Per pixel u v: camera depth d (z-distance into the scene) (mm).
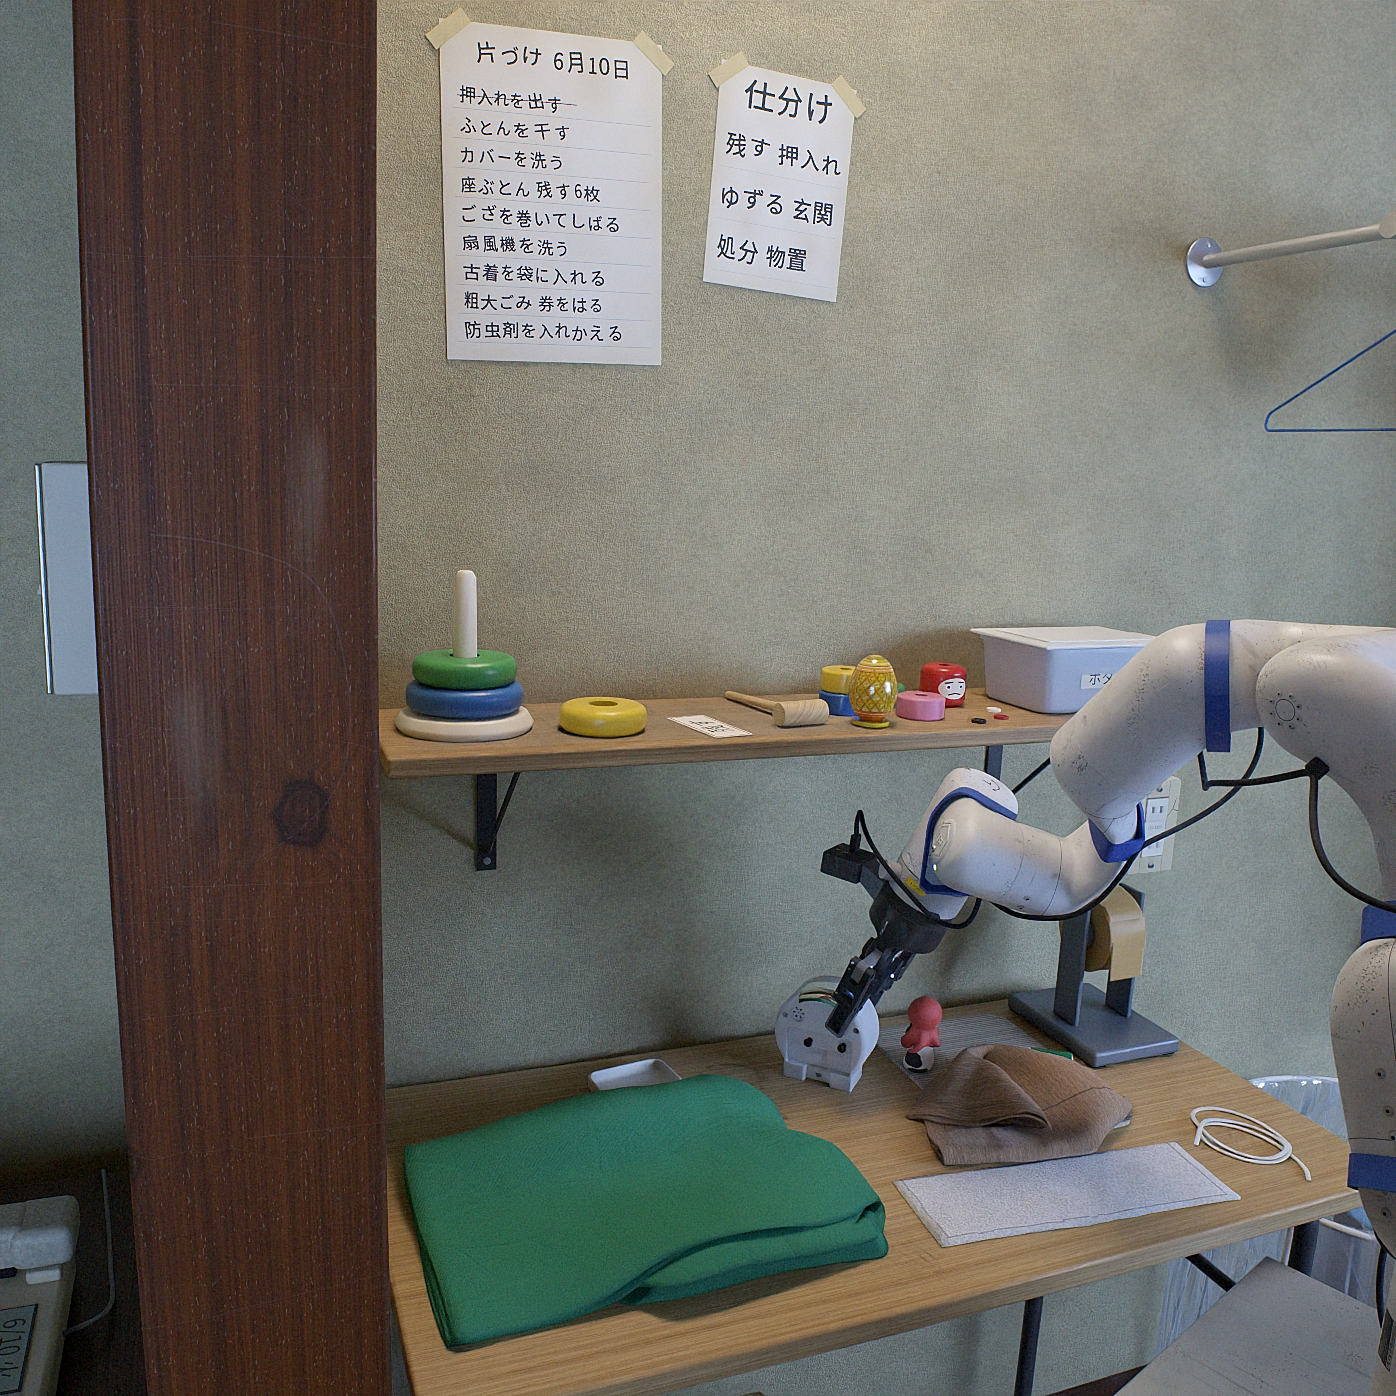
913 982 1439
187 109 550
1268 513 1504
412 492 1125
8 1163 1104
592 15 1101
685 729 1111
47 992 1089
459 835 1203
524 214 1112
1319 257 1459
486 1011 1249
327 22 564
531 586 1182
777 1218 946
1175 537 1457
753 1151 1045
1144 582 1452
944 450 1319
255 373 582
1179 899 1571
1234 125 1378
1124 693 890
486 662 1040
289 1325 681
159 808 604
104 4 530
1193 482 1451
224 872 621
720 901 1324
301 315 585
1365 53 1428
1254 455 1478
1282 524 1515
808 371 1244
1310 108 1413
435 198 1083
